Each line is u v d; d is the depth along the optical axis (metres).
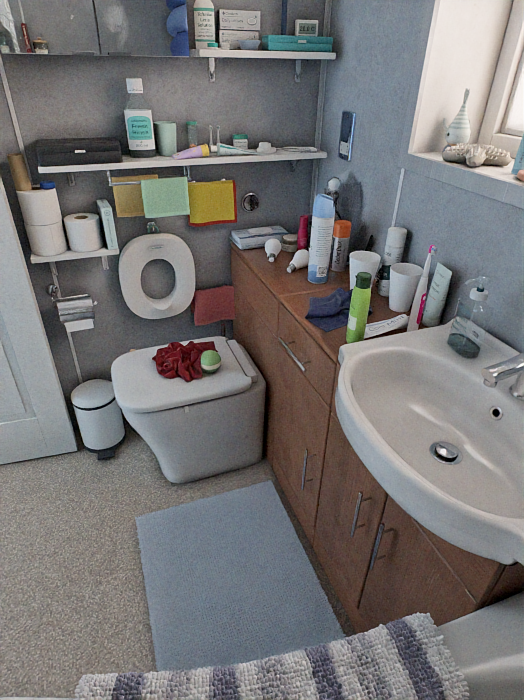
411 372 1.052
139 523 1.544
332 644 0.681
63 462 1.790
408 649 0.672
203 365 1.534
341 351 1.039
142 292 1.691
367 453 0.805
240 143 1.542
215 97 1.472
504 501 0.817
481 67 1.177
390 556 1.004
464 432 0.968
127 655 1.220
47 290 1.594
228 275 1.827
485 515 0.665
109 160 1.338
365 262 1.280
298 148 1.607
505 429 0.897
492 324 1.065
